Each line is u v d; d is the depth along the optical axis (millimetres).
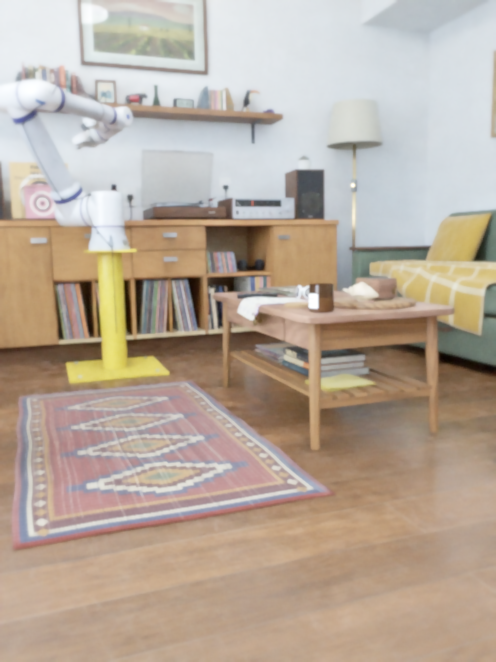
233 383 2758
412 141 4489
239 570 1168
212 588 1109
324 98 4205
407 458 1758
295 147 4177
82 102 2818
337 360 2116
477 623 993
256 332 3817
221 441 1928
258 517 1394
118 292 3023
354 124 3893
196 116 3784
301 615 1023
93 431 2059
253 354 2589
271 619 1013
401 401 2391
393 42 4334
